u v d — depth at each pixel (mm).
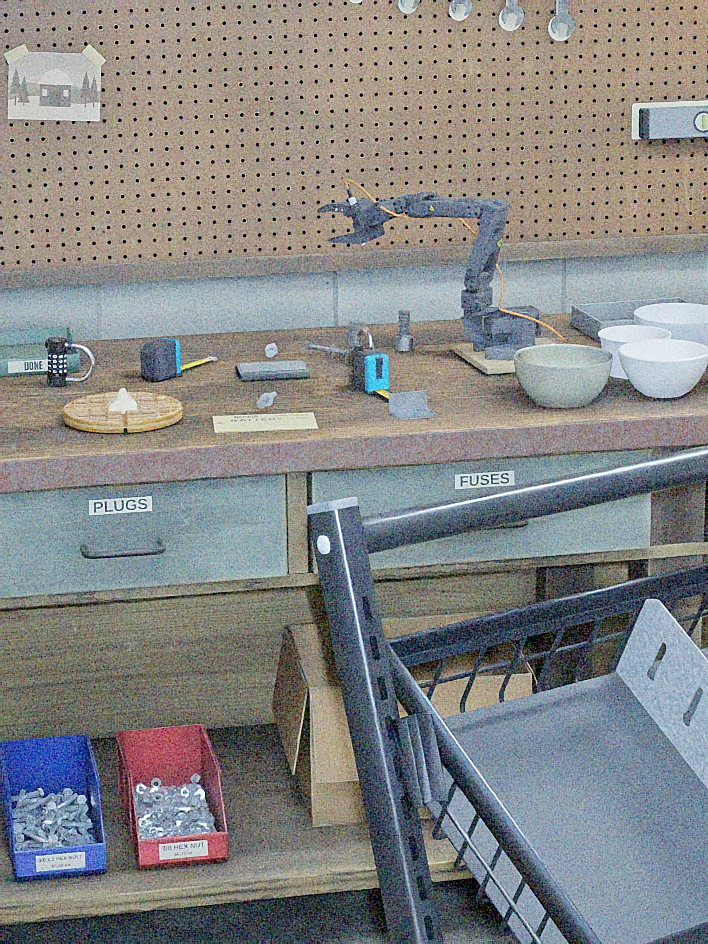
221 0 3981
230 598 4248
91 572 3503
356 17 4033
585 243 4211
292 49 4026
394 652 2139
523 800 2200
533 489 2221
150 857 3760
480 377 3828
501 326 3885
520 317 3887
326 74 4049
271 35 4013
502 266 4220
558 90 4136
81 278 4052
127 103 3997
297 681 3944
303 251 4126
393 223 4143
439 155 4126
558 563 3666
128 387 3793
